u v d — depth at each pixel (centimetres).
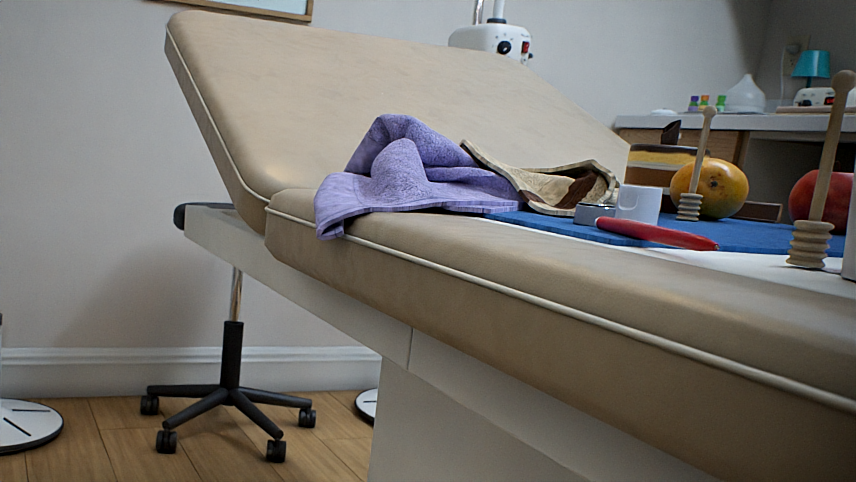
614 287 38.8
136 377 225.6
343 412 228.2
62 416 205.7
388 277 59.1
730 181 80.5
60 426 192.5
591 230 56.8
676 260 46.0
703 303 34.6
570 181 74.6
